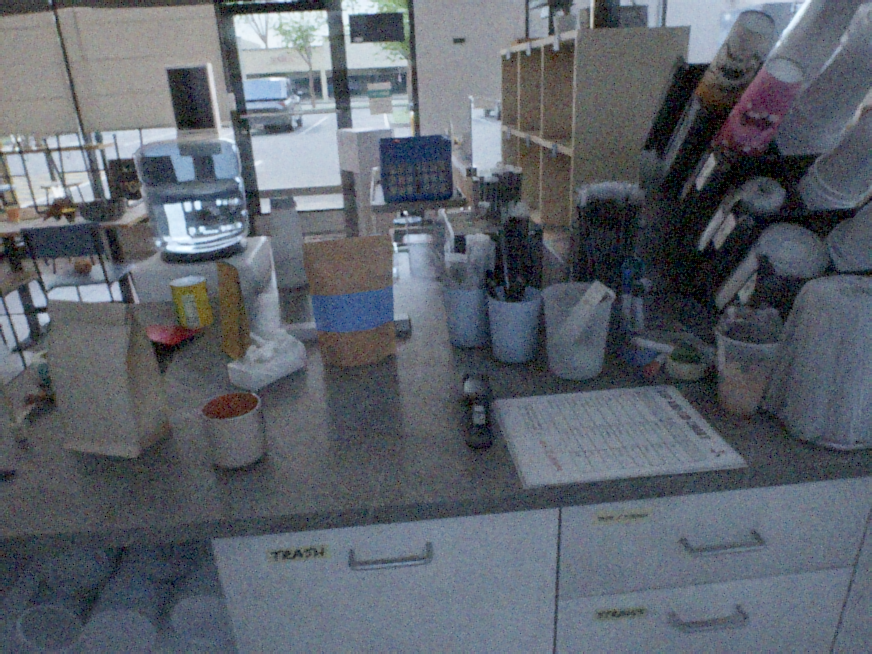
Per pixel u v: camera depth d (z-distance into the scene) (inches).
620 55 58.68
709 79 42.25
